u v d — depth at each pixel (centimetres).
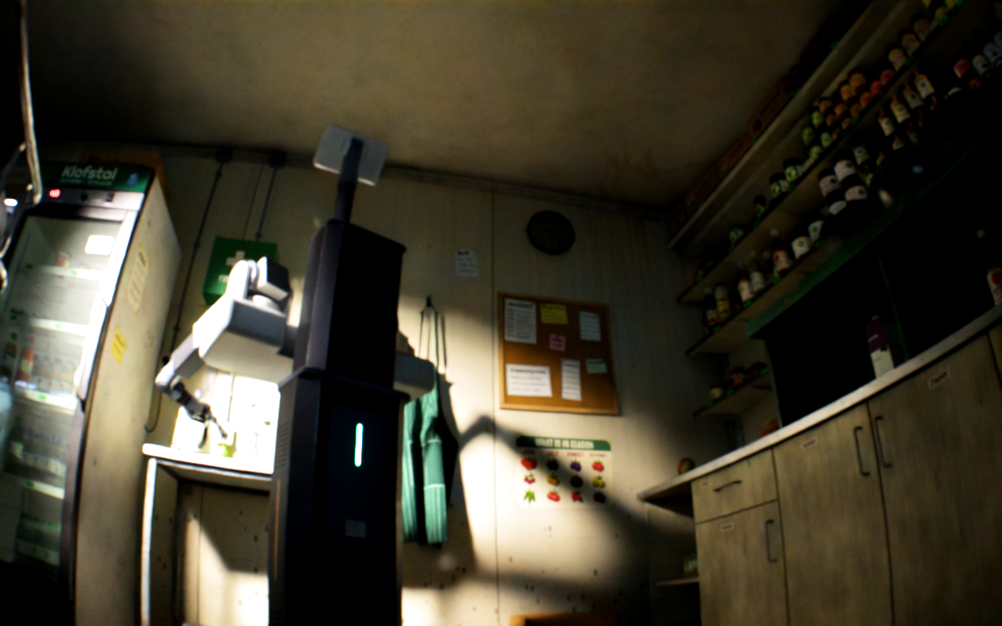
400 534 117.8
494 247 289.7
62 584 111.3
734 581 175.6
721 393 265.6
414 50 227.7
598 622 191.4
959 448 102.4
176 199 248.2
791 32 216.1
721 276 284.1
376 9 206.8
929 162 117.7
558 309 282.9
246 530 196.5
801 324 173.0
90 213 164.8
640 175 306.1
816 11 204.0
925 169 117.6
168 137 254.3
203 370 218.9
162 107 235.4
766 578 160.4
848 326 176.5
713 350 289.2
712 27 217.9
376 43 222.4
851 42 190.4
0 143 222.4
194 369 158.1
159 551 179.4
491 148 285.1
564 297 288.5
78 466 130.6
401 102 254.0
